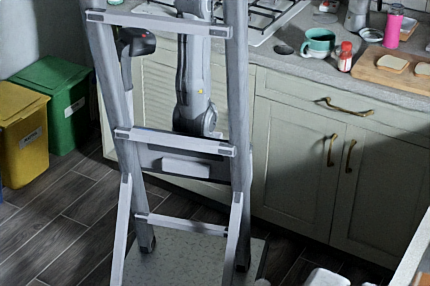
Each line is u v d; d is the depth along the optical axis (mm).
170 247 2676
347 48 2332
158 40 2741
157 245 2685
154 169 2347
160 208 3161
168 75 2815
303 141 2618
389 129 2386
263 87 2582
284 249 2951
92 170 3389
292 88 2525
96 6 1747
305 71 2414
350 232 2717
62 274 2814
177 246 2682
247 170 2141
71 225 3058
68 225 3058
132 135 2076
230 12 1644
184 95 2167
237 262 2537
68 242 2969
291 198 2793
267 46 2540
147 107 2965
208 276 2553
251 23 2689
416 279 669
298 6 2828
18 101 3149
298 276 2822
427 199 2444
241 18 1656
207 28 1675
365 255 2724
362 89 2329
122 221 2298
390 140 2406
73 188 3272
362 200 2608
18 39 3359
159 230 2756
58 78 3327
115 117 2061
